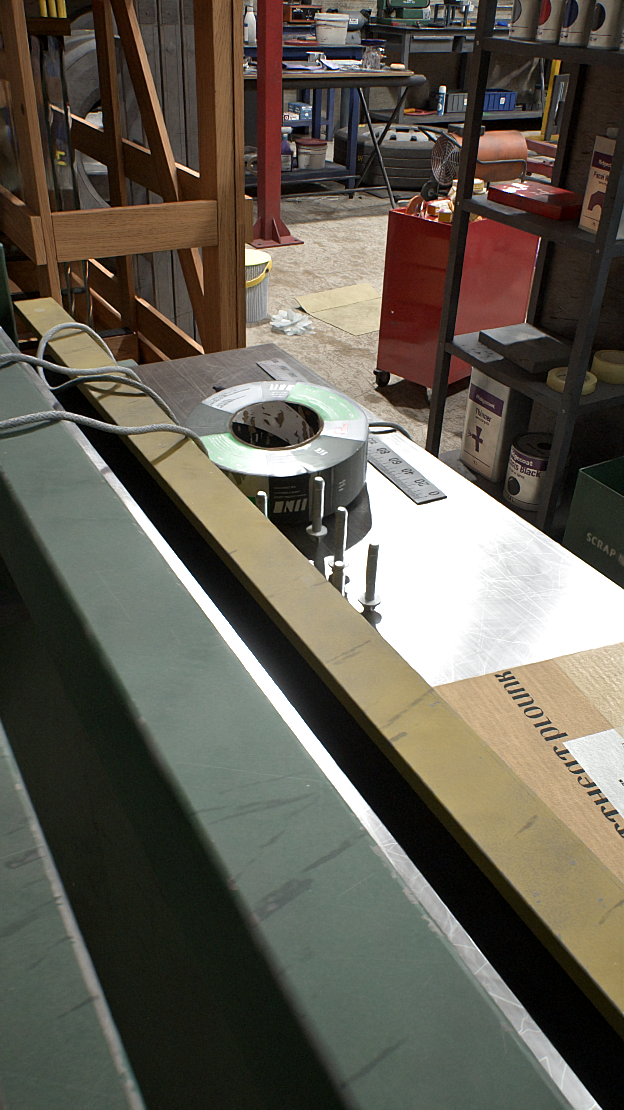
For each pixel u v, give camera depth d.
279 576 0.447
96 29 2.499
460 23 8.177
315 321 3.827
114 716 0.325
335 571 0.510
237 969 0.256
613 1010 0.266
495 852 0.311
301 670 0.447
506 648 0.529
